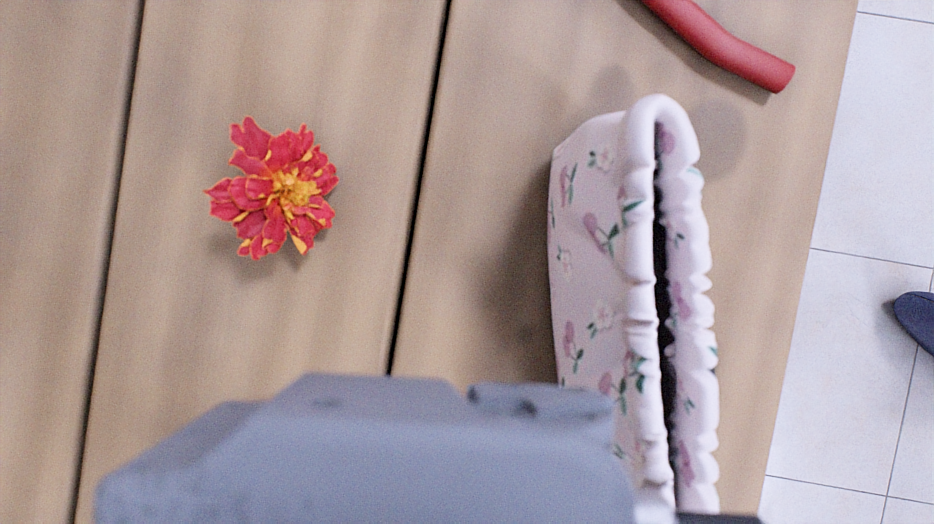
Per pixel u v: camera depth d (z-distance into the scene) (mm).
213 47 250
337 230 252
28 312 257
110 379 258
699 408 150
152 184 254
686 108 246
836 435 1099
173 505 66
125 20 251
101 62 251
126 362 258
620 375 176
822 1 242
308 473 65
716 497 151
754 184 246
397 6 247
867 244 1081
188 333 256
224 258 254
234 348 256
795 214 246
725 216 247
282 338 255
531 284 251
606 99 246
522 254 250
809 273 1086
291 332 255
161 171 253
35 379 259
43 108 253
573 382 206
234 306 255
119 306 257
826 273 1085
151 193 254
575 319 201
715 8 243
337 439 65
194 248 255
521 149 248
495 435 65
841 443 1099
